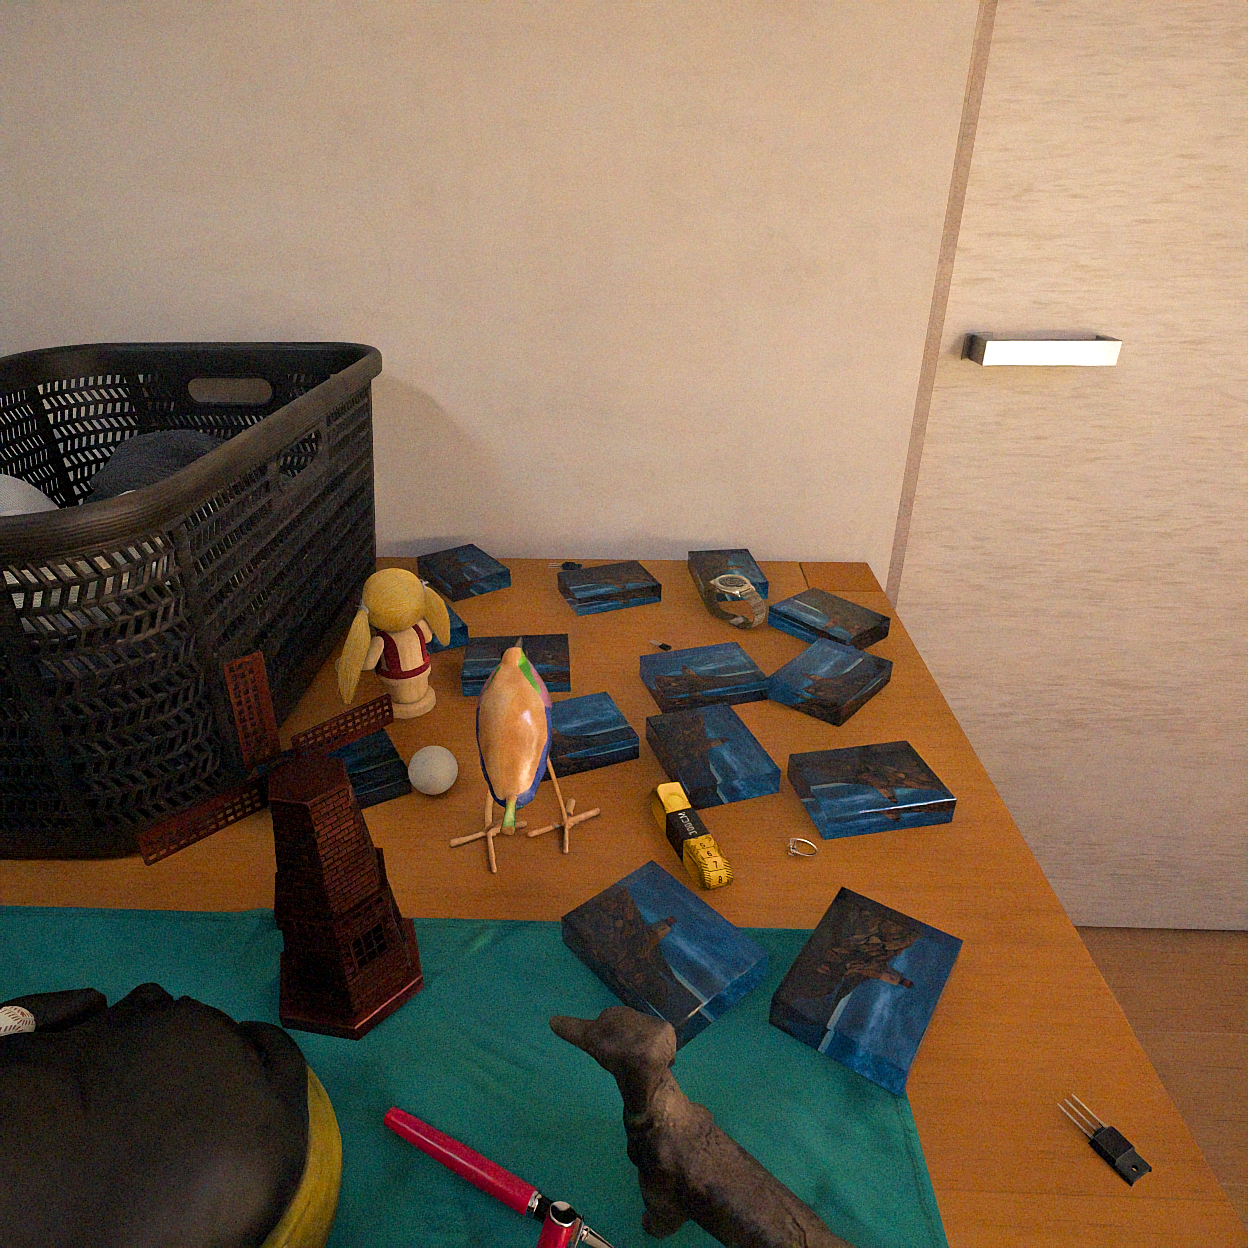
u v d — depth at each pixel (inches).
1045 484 43.63
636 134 34.22
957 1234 14.74
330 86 33.86
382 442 40.76
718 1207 13.13
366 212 35.99
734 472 40.77
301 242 36.66
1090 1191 15.37
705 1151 13.72
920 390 40.33
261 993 19.21
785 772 26.50
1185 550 45.03
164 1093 12.86
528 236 36.18
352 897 17.45
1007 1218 14.97
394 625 27.52
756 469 40.65
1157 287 39.00
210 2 32.69
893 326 37.32
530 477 41.30
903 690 30.81
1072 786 52.72
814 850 23.28
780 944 20.40
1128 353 40.42
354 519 34.57
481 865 22.90
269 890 22.12
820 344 37.80
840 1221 14.91
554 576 40.13
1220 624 47.01
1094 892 56.83
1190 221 37.66
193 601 21.38
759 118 33.79
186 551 20.80
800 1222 12.75
